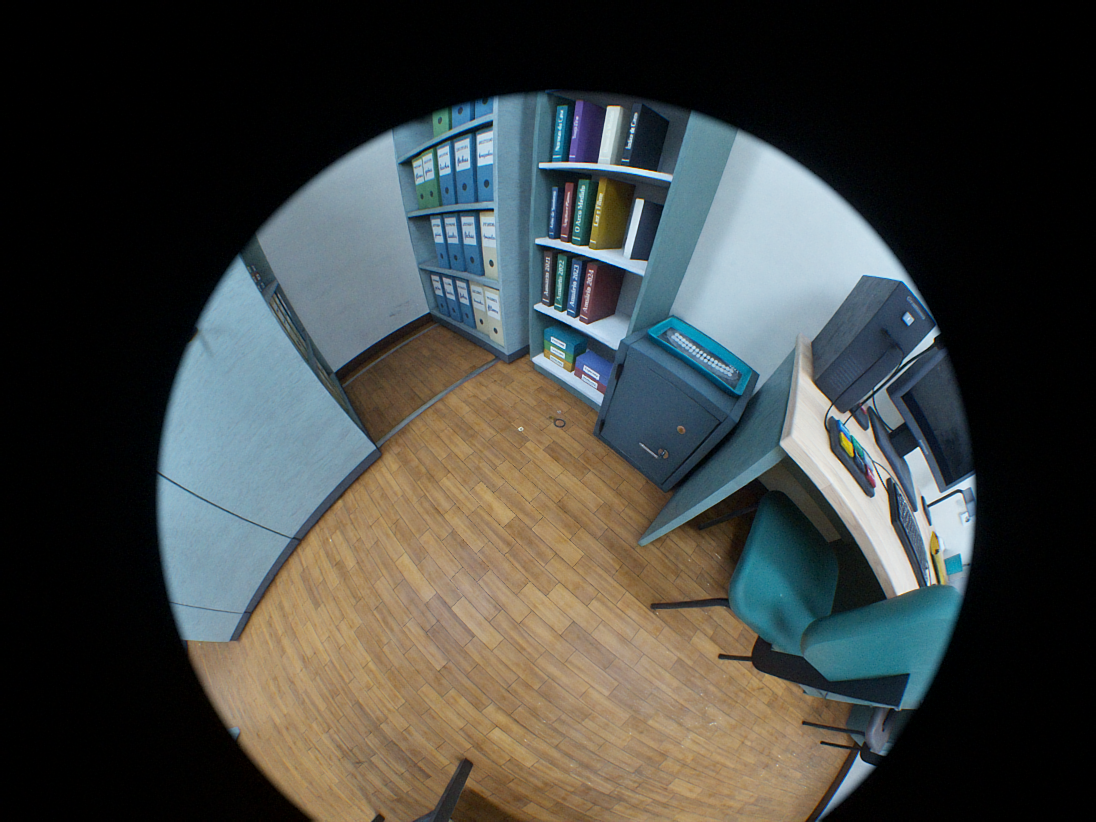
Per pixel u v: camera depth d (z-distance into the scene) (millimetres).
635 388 750
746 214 306
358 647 666
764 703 683
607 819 467
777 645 417
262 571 588
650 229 452
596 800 516
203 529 266
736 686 725
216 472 284
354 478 902
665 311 748
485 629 770
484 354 1277
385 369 1203
